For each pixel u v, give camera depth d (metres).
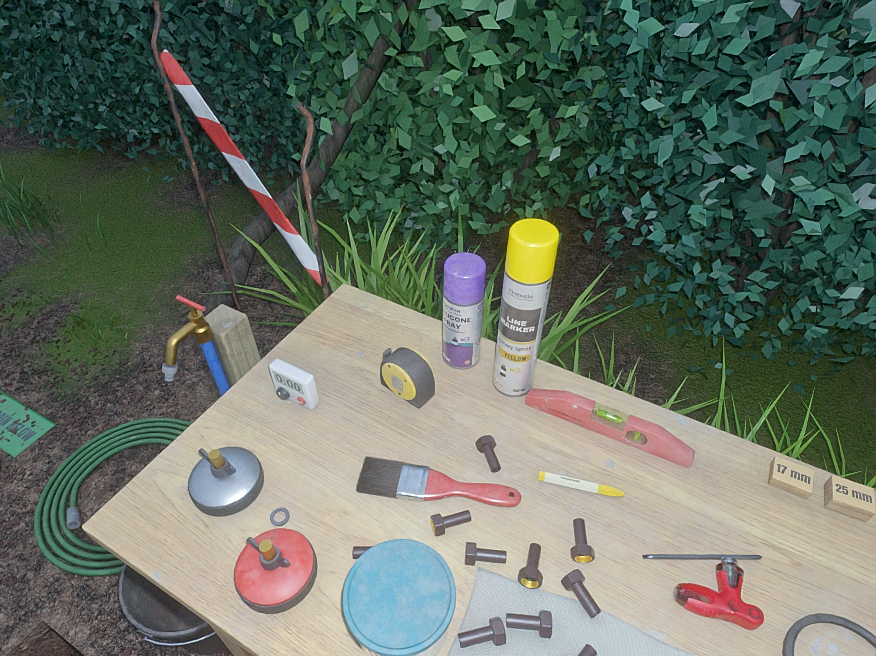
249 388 0.912
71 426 1.913
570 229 2.752
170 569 0.704
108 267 2.527
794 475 0.782
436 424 0.863
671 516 0.756
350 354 0.967
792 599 0.680
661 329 2.254
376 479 0.778
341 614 0.667
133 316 2.302
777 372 2.091
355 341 0.989
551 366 0.948
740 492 0.782
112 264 2.544
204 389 2.029
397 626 0.579
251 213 2.844
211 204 2.903
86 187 3.017
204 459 0.773
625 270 2.523
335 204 2.906
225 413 0.877
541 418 0.871
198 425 0.860
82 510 1.694
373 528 0.743
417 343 0.986
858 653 0.639
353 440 0.842
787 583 0.694
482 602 0.676
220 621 0.661
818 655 0.637
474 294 0.833
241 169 1.174
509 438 0.845
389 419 0.869
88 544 1.600
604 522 0.750
